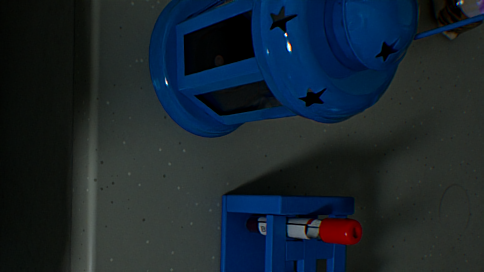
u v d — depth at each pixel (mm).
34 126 447
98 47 363
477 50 570
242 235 419
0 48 515
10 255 490
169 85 376
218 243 415
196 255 405
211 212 411
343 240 343
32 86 451
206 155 407
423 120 530
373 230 499
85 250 368
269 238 374
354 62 304
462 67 558
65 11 400
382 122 501
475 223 577
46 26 428
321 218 467
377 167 500
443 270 552
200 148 404
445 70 545
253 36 303
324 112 306
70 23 394
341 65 298
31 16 453
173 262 396
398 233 517
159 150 387
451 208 556
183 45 371
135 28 375
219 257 416
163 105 387
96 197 365
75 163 381
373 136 496
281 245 376
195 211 404
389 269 512
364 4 275
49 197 422
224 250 412
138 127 379
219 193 414
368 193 495
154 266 388
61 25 406
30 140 453
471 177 571
